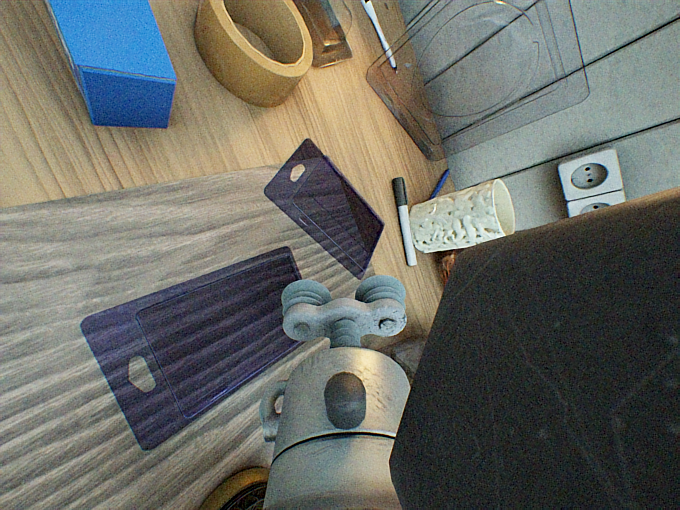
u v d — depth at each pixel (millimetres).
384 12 438
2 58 146
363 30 389
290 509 54
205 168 212
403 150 420
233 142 230
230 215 219
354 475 58
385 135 391
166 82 152
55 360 144
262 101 245
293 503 55
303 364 93
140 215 178
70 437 144
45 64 158
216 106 224
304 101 292
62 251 151
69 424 144
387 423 70
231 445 197
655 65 326
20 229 142
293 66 232
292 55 254
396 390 82
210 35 200
